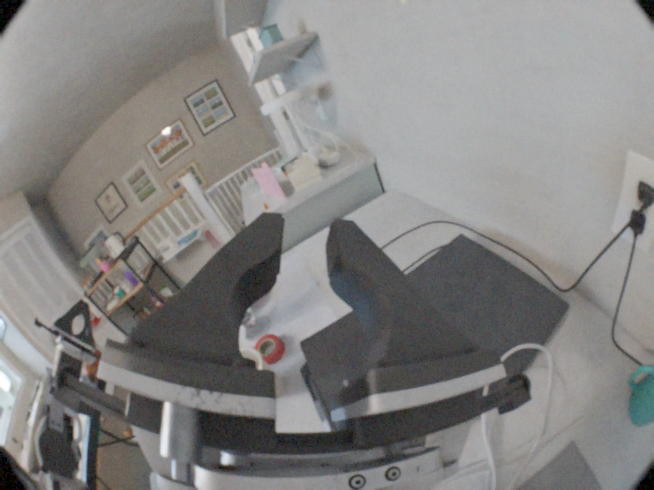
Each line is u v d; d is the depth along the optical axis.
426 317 0.071
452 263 0.375
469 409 0.052
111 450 0.848
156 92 2.049
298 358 0.402
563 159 0.194
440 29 0.235
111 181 2.247
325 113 0.851
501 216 0.374
